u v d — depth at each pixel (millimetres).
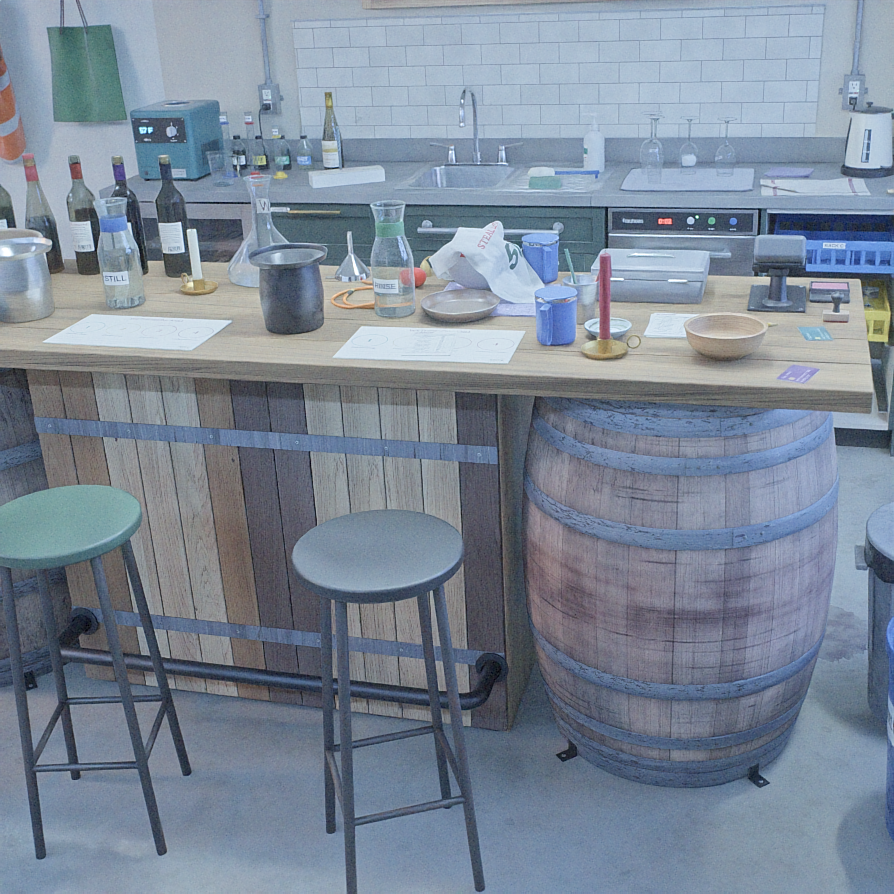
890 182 4090
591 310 2571
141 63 5019
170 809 2725
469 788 2362
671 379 2258
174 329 2680
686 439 2348
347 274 2977
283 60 4855
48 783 2829
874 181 4116
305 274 2572
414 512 2376
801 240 2504
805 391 2189
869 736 2843
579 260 4260
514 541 2833
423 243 4388
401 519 2354
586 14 4472
